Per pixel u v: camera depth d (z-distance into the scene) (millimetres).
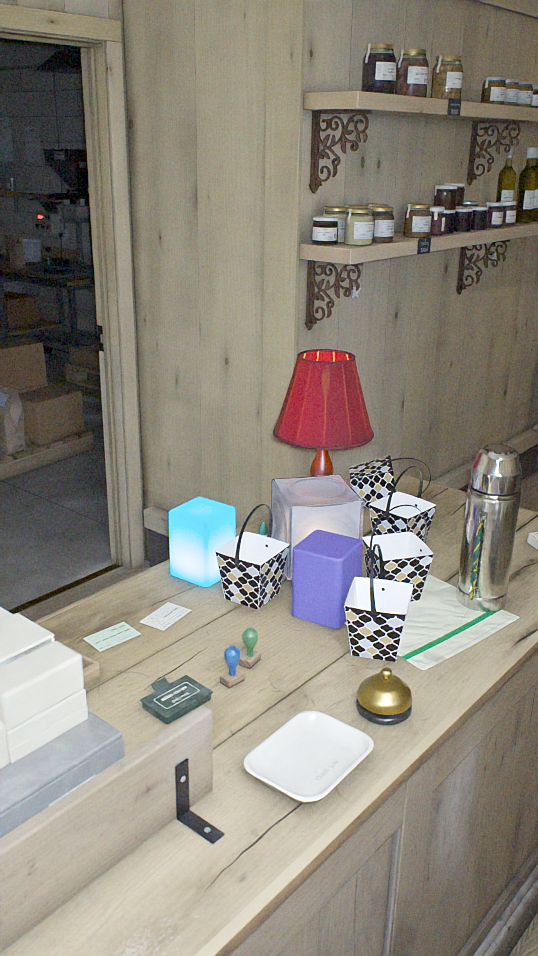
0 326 7552
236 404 3164
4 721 1013
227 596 1622
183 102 2933
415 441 3757
